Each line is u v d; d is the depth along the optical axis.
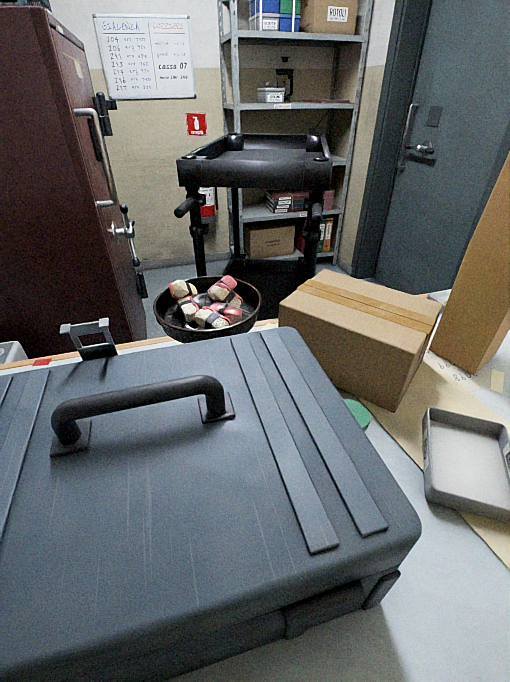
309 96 2.551
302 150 1.795
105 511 0.241
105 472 0.266
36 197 1.039
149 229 2.803
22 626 0.186
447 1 1.693
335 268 2.984
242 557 0.217
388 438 0.476
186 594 0.200
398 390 0.480
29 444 0.286
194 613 0.194
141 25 2.046
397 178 2.325
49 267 1.173
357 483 0.254
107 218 1.313
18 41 0.825
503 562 0.344
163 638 0.199
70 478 0.261
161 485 0.257
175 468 0.269
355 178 2.554
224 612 0.201
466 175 1.796
